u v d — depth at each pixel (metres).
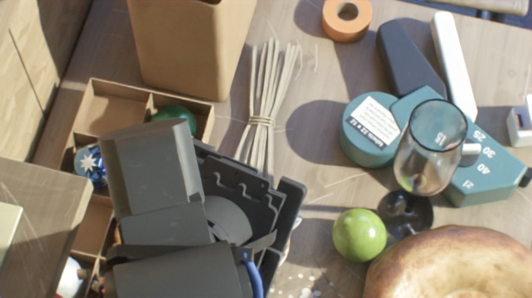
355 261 1.077
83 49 1.204
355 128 1.119
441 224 1.117
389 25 1.176
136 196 0.618
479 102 1.177
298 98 1.179
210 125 1.144
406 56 1.160
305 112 1.171
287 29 1.216
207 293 0.570
